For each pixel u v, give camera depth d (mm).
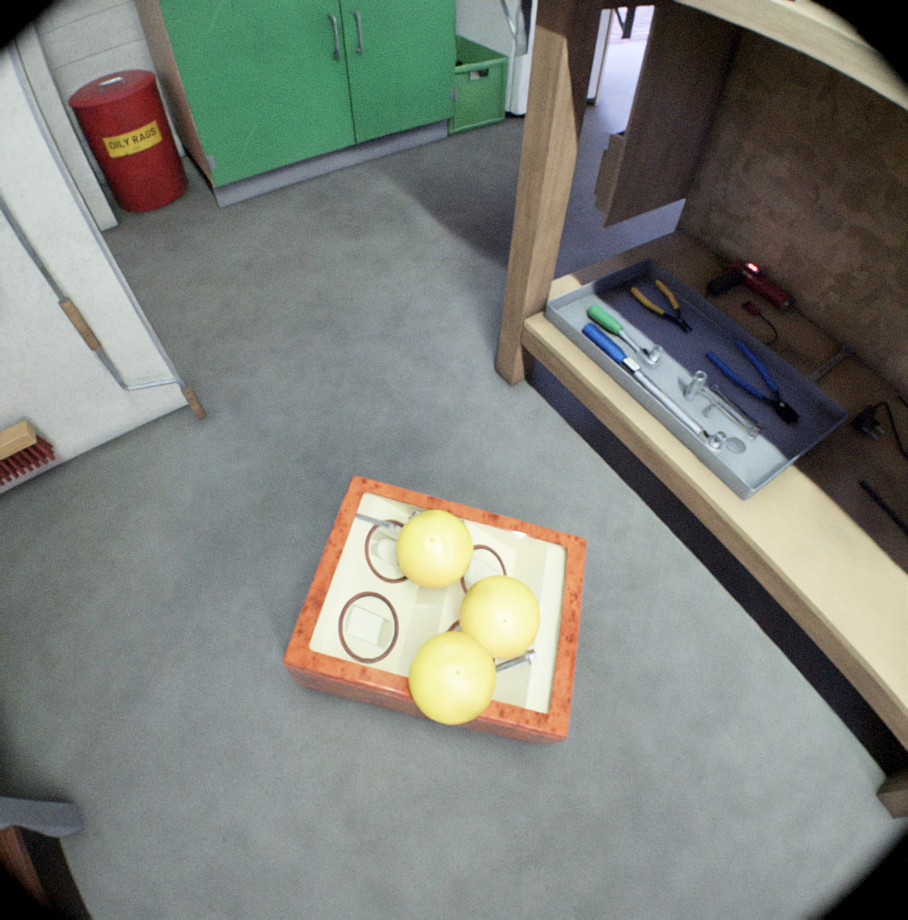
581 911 721
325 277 1564
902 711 683
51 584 1020
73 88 1635
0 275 830
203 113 1494
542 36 709
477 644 692
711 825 782
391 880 750
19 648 942
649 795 813
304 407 1279
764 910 698
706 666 930
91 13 1476
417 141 2034
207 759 847
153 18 1359
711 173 1179
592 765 843
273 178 1832
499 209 1770
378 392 1306
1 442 982
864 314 1020
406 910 726
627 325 1117
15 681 906
